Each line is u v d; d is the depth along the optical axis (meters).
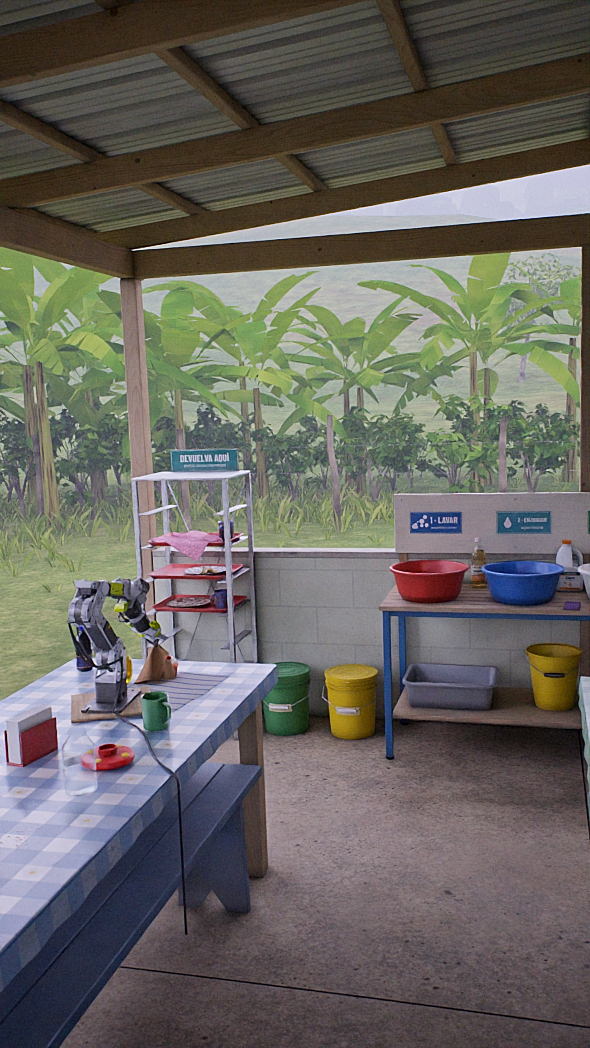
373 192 4.617
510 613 4.166
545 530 4.590
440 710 4.417
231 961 2.889
